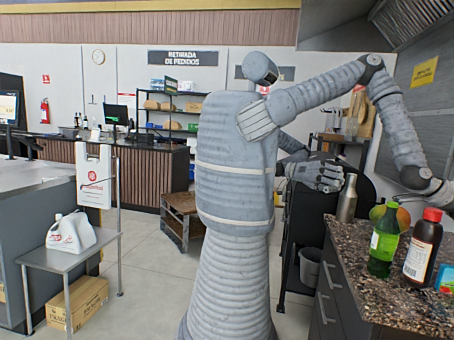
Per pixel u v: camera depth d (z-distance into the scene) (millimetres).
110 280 1962
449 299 654
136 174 3212
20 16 5439
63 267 1291
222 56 4635
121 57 5096
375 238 708
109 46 5112
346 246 904
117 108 3166
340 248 886
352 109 3202
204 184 1032
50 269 1278
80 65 5345
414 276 688
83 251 1450
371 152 2510
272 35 4358
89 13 5060
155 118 5174
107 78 5256
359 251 875
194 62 4767
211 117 979
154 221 3097
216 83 4753
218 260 1144
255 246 1126
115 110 3182
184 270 2161
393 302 626
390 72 2275
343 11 1862
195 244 2615
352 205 1105
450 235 1078
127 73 5131
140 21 4850
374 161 2400
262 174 965
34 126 5924
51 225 1528
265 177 982
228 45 4570
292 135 4610
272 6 4241
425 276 677
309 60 4314
